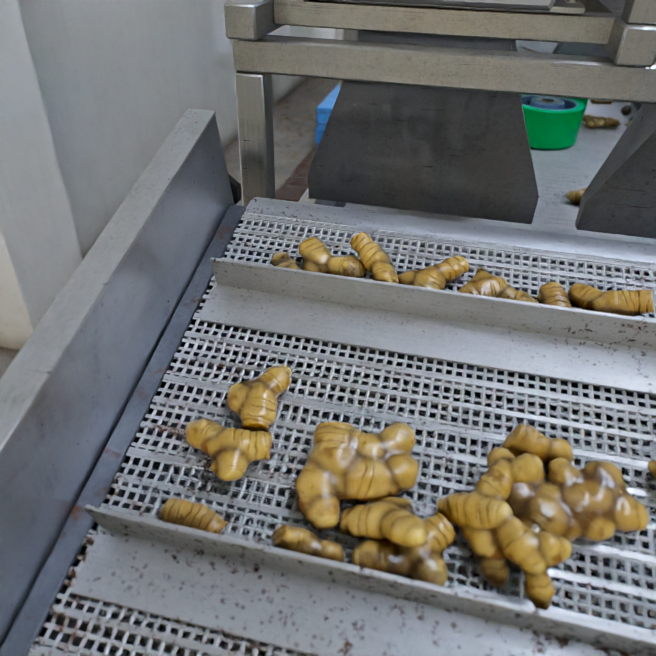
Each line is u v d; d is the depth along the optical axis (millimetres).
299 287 572
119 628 405
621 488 424
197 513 432
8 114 2000
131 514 456
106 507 460
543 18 689
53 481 433
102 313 461
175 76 3582
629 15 622
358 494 435
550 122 1592
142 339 532
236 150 4414
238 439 464
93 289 456
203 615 405
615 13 694
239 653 393
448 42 776
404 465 445
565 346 533
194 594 413
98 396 474
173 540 428
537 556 380
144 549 435
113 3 2879
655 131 805
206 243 640
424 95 840
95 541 440
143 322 528
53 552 440
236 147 4470
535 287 584
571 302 561
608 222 929
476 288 555
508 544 390
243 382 511
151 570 425
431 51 694
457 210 977
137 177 3332
